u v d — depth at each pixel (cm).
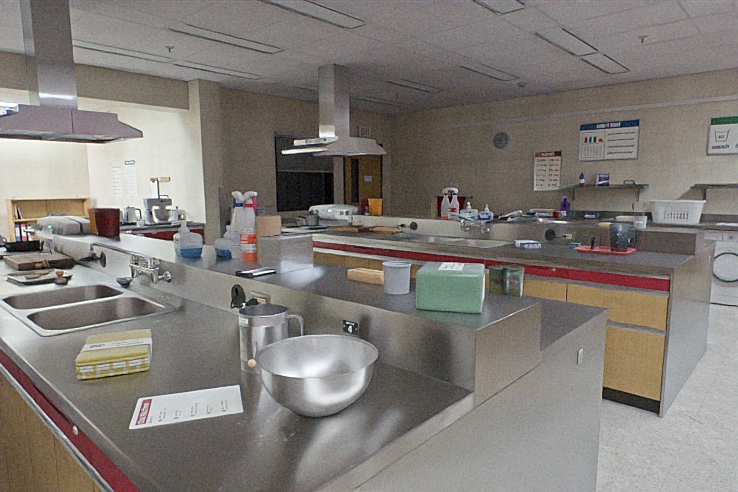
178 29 417.5
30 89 346.2
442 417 99.8
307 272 179.6
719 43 466.1
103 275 256.2
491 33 431.6
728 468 233.8
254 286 165.6
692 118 597.9
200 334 152.8
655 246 331.3
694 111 595.8
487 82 636.8
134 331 138.9
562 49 484.1
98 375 118.3
